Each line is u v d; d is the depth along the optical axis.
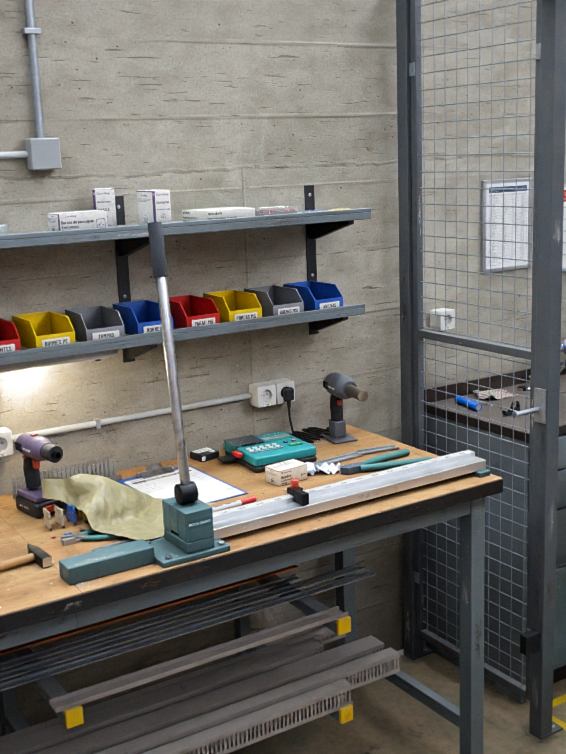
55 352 2.547
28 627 2.084
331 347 3.258
